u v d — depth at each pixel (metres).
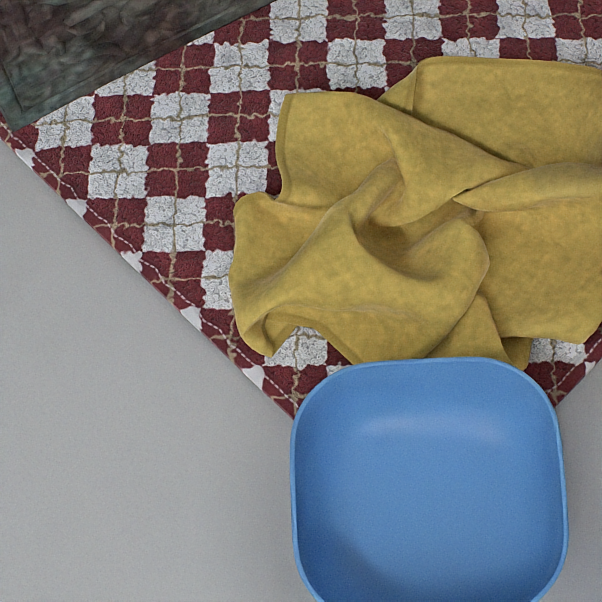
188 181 0.589
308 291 0.527
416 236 0.570
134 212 0.585
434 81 0.599
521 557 0.509
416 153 0.559
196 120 0.601
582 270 0.546
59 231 0.589
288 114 0.583
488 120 0.591
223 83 0.608
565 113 0.586
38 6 0.540
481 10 0.616
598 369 0.550
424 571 0.513
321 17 0.619
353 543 0.518
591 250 0.550
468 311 0.535
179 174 0.591
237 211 0.574
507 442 0.526
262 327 0.555
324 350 0.556
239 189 0.586
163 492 0.541
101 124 0.603
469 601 0.504
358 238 0.547
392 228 0.572
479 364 0.503
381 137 0.576
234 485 0.541
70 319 0.573
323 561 0.510
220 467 0.544
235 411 0.553
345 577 0.512
